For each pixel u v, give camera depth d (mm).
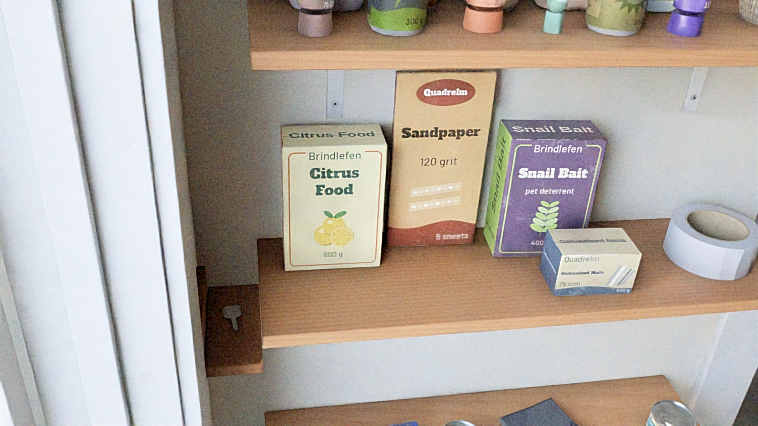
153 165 553
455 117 870
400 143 876
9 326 605
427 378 1147
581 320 859
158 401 668
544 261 907
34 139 508
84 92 509
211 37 813
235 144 884
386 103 891
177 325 634
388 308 842
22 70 482
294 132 843
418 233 948
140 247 581
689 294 896
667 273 934
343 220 870
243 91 852
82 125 521
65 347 618
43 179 524
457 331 833
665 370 1237
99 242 572
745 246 909
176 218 580
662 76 939
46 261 573
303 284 873
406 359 1118
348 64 646
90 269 570
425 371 1138
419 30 692
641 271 935
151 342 632
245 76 843
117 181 548
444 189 920
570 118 948
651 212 1053
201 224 933
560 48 679
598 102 943
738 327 1187
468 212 944
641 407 1167
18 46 474
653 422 1104
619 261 862
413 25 680
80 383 641
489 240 963
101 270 577
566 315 851
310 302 844
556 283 869
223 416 1113
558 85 920
